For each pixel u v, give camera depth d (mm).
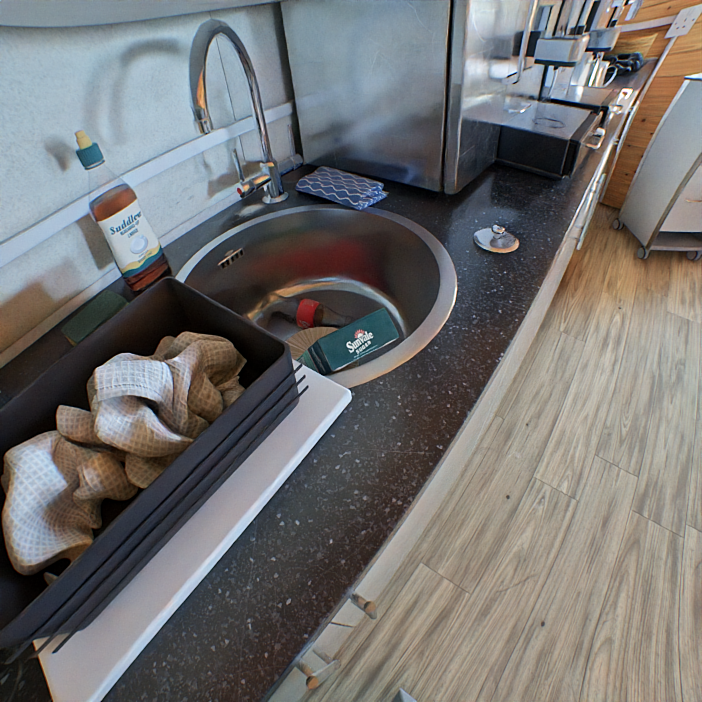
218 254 612
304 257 712
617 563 948
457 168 578
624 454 1176
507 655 840
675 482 1077
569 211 595
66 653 222
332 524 296
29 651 237
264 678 220
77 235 499
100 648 223
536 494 1138
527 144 659
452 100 498
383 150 640
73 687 210
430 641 892
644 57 1666
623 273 1840
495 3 440
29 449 245
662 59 1696
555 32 707
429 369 393
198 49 358
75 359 335
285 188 730
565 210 598
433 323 434
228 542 280
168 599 246
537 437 1274
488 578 987
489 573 997
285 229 666
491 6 435
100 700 213
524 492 1149
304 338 623
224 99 589
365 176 734
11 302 454
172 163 561
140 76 460
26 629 183
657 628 833
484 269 497
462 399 364
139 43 437
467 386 374
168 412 305
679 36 1645
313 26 534
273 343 315
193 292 365
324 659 416
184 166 597
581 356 1492
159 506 242
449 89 494
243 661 228
